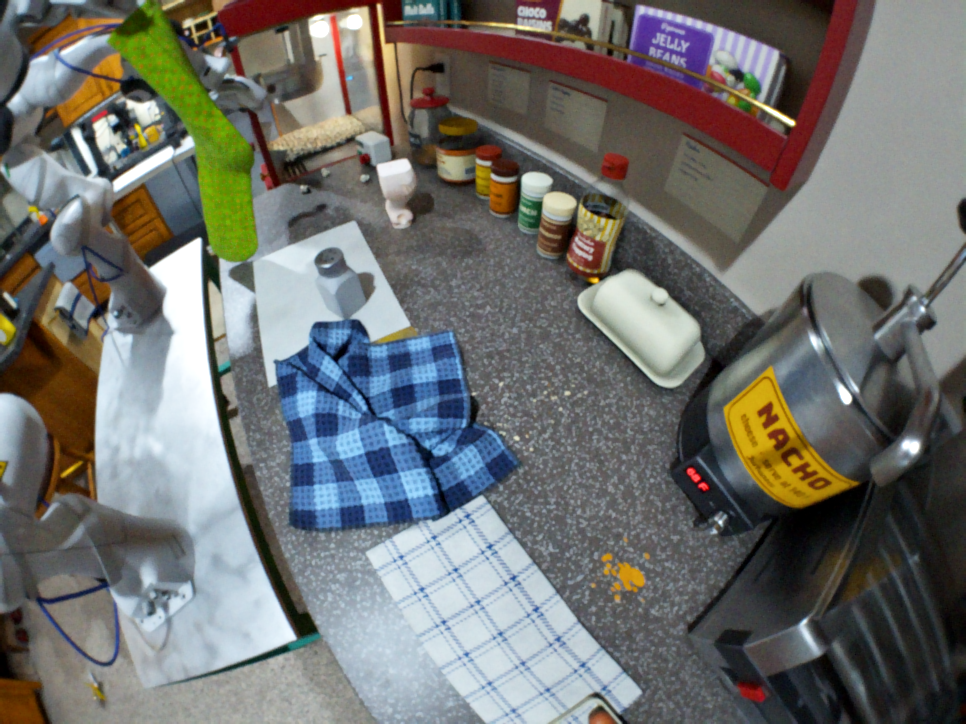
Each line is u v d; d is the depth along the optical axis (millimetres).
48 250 1119
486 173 598
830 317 168
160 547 340
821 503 228
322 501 335
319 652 854
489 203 642
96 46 213
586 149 482
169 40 202
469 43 387
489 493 347
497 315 480
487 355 443
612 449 370
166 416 537
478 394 412
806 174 200
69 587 726
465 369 431
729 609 221
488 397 410
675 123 331
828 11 87
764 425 217
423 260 546
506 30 440
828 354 159
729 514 261
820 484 176
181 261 818
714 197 341
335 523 323
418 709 218
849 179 180
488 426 389
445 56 619
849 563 131
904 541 137
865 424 129
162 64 213
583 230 445
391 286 514
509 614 274
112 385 573
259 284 526
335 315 482
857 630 114
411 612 274
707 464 277
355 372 409
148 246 1741
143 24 159
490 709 216
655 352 402
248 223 505
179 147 1270
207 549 408
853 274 218
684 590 274
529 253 555
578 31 272
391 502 325
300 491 340
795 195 246
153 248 1778
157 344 641
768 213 287
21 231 1097
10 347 464
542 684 229
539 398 408
